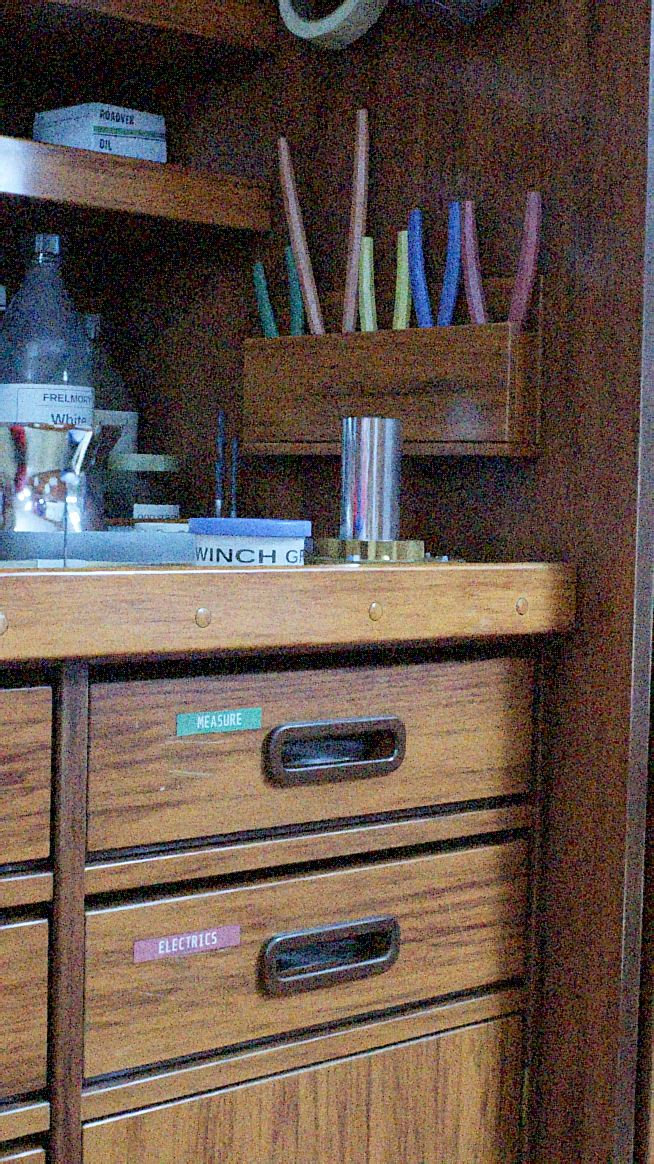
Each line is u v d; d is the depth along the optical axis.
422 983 1.208
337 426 1.377
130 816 1.040
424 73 1.357
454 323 1.333
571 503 1.263
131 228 1.466
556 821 1.275
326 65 1.433
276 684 1.109
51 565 1.127
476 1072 1.248
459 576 1.177
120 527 1.381
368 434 1.225
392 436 1.229
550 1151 1.282
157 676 1.056
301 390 1.406
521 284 1.265
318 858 1.140
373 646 1.162
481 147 1.318
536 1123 1.288
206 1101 1.088
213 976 1.087
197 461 1.551
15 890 0.990
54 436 1.194
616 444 1.234
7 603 0.950
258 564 1.117
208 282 1.538
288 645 1.085
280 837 1.125
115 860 1.042
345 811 1.153
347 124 1.417
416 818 1.203
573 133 1.257
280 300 1.468
